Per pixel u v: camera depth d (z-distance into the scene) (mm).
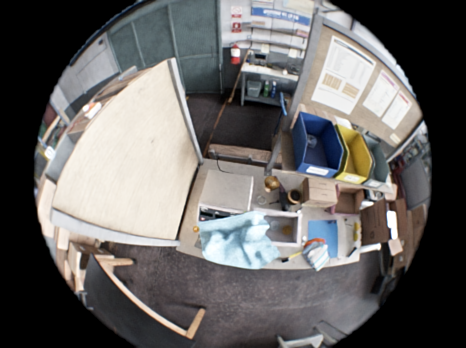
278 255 682
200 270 1279
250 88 2323
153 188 466
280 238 732
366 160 417
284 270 1263
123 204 309
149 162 421
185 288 1149
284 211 799
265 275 1248
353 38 129
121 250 1285
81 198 161
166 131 488
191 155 795
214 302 1076
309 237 724
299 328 769
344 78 292
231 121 2402
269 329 832
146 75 278
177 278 1206
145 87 298
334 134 460
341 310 769
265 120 2431
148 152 405
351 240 675
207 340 731
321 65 293
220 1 876
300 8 761
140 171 379
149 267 1234
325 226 750
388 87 192
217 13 1136
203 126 2344
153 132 408
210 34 1595
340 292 962
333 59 250
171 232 645
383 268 866
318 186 752
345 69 259
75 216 138
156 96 364
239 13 1163
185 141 679
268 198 861
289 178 930
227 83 2738
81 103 2953
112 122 226
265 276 1242
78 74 1545
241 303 1073
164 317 875
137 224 376
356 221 741
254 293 1138
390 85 177
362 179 427
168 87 410
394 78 136
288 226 741
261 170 961
